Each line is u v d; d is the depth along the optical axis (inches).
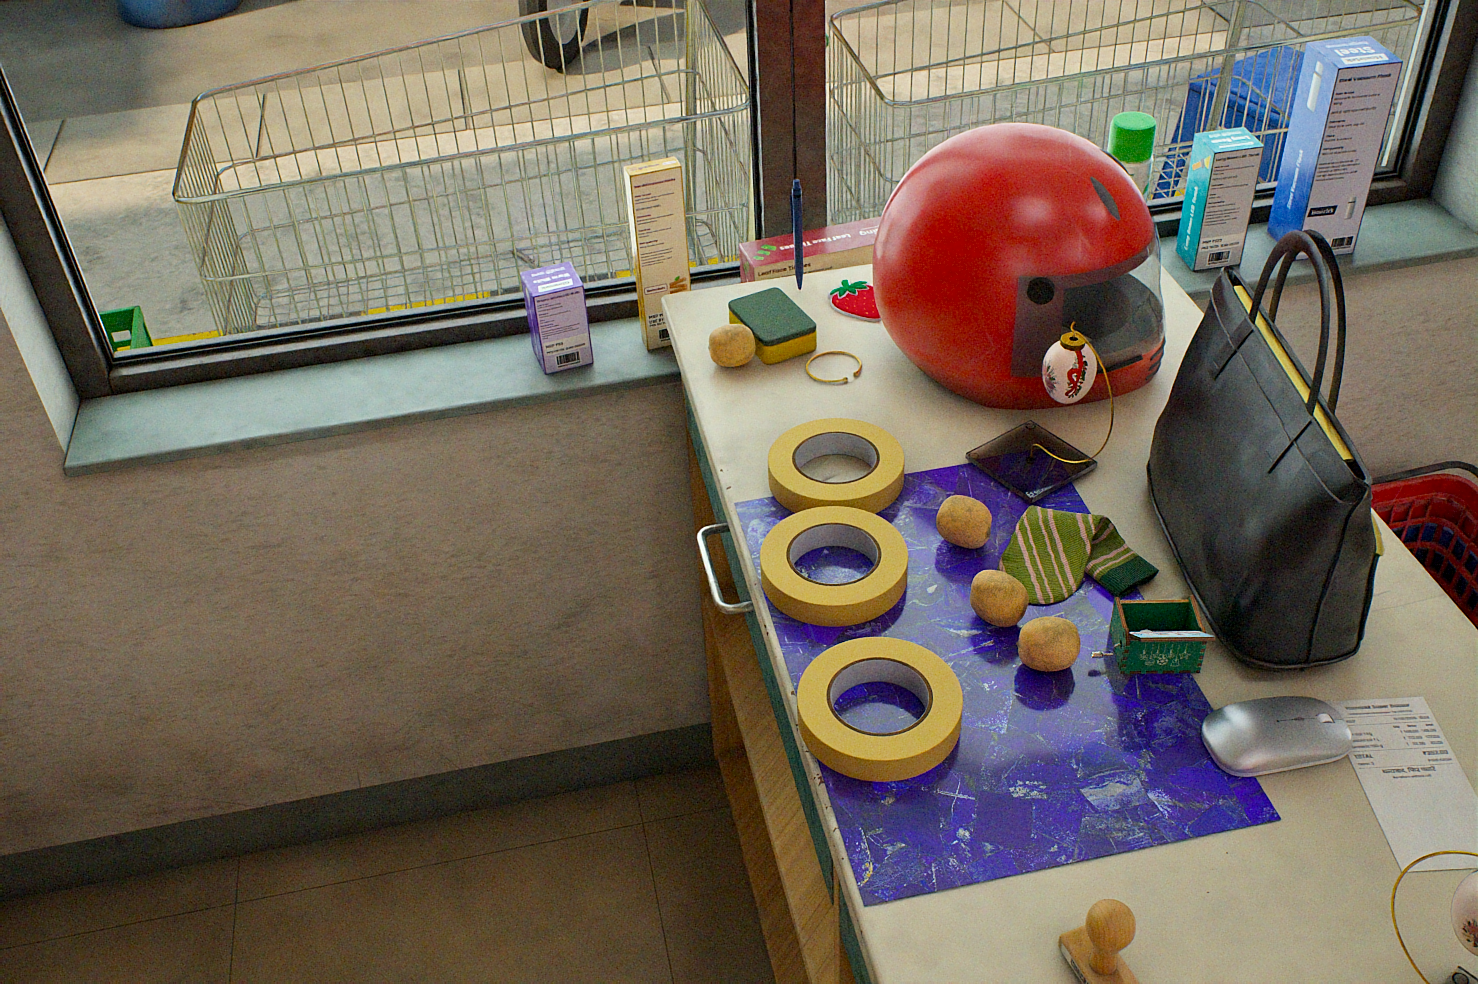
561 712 82.29
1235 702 44.62
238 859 84.04
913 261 54.50
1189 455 47.87
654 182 63.91
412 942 79.17
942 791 42.41
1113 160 54.37
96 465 64.44
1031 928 38.77
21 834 79.48
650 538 75.47
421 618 75.66
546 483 71.79
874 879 40.15
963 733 44.09
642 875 81.88
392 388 67.79
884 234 56.14
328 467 68.50
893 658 45.29
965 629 47.54
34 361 63.12
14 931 80.91
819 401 57.94
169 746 77.65
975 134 54.62
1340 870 39.74
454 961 78.12
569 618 77.85
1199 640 43.27
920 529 51.52
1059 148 53.16
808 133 67.56
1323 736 42.48
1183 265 73.07
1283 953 37.84
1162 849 40.54
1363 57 67.09
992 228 52.44
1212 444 46.52
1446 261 73.50
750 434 56.44
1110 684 45.37
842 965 48.53
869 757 42.24
